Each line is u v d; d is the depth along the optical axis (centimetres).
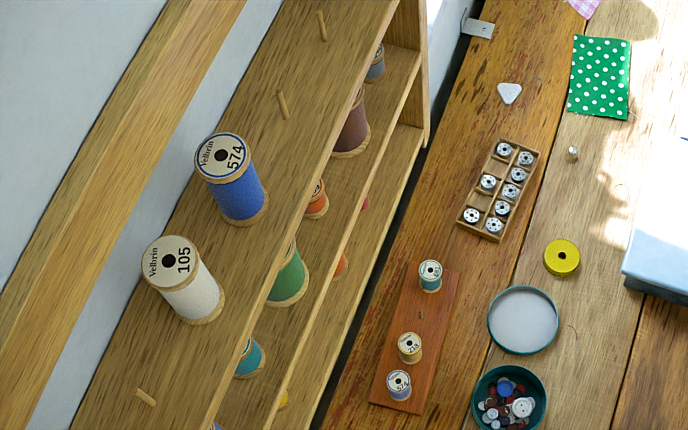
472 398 97.6
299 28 54.6
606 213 110.1
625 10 125.8
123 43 38.6
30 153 34.0
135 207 44.6
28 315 34.4
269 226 48.0
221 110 51.9
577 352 101.6
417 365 101.8
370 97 66.5
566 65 121.9
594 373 100.1
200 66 43.8
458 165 115.7
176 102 42.4
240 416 55.5
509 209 111.5
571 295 105.2
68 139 36.5
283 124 51.2
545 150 115.5
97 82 37.5
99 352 45.0
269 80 52.9
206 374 44.2
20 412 35.5
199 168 43.2
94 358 44.6
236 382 56.6
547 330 103.2
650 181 103.4
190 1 40.9
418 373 101.3
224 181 42.9
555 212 110.9
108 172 37.8
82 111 37.0
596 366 100.5
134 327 45.9
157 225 47.9
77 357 42.7
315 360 69.7
